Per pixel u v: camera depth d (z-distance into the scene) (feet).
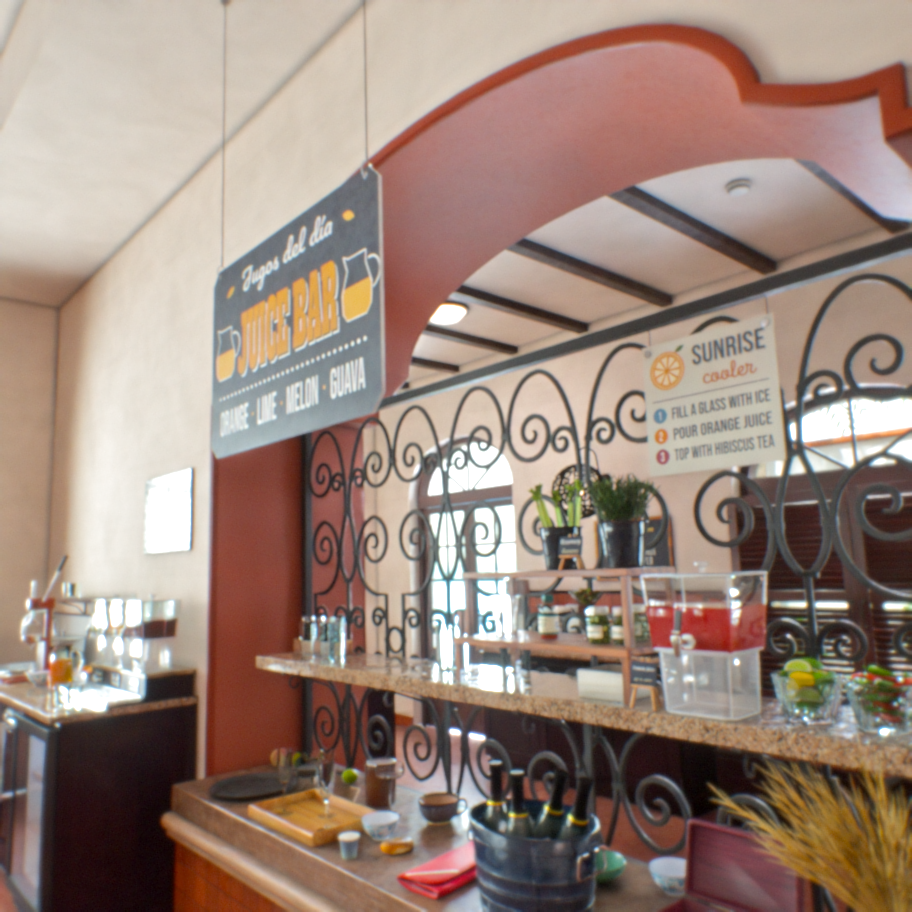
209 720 10.858
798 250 14.774
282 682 11.684
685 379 7.132
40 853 9.895
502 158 8.648
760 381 6.575
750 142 7.619
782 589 14.664
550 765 16.434
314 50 10.007
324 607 11.620
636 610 6.760
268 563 11.775
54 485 18.407
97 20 9.361
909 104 4.507
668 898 6.347
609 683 6.362
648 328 7.500
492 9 7.422
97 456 15.992
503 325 18.794
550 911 5.649
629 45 6.070
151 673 11.059
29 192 13.445
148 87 10.662
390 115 8.628
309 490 12.246
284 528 12.038
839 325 14.277
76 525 16.781
